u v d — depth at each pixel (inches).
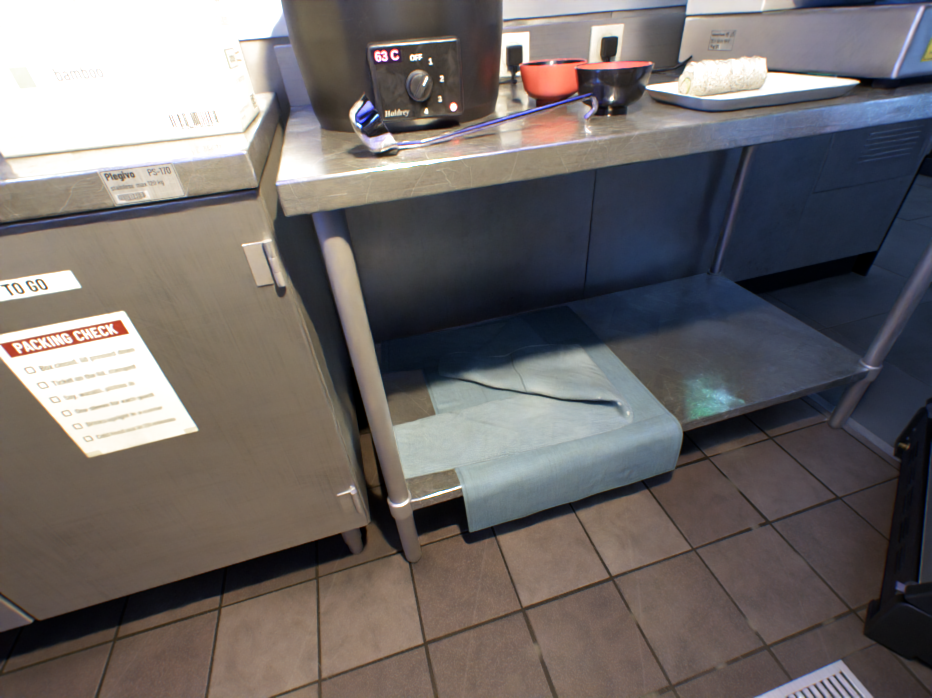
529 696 32.02
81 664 35.47
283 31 36.31
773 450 48.03
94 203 18.58
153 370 23.75
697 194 57.05
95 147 21.50
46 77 19.69
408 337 53.87
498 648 34.57
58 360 22.08
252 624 37.07
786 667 32.43
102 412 24.23
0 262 19.18
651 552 39.88
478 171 21.38
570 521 42.80
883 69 27.24
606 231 56.23
